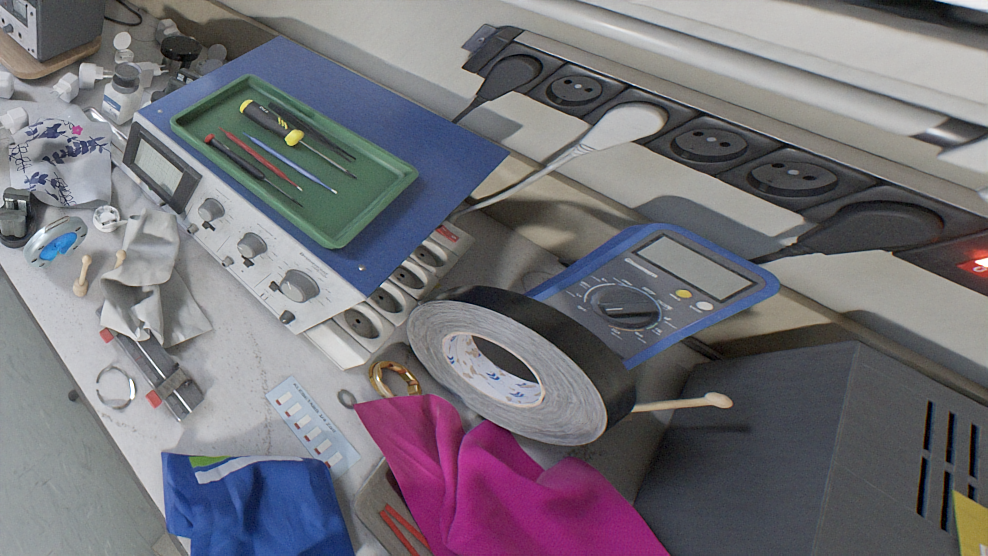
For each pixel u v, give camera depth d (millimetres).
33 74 803
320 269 403
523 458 407
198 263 558
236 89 567
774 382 377
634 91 420
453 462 393
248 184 453
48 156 694
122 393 458
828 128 364
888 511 286
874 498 291
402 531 374
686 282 403
